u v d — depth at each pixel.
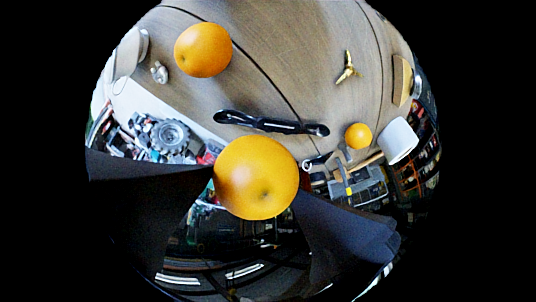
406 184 0.880
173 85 0.119
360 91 0.119
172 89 0.125
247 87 0.142
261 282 1.099
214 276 1.062
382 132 0.187
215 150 1.399
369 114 0.155
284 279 1.204
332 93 0.138
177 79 0.112
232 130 0.225
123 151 1.066
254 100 0.162
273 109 0.177
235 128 0.220
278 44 0.087
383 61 0.051
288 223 4.682
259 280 1.201
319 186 4.490
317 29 0.060
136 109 0.766
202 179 0.051
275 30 0.071
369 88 0.107
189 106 0.163
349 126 0.196
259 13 0.051
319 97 0.149
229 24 0.061
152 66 0.073
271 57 0.103
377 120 0.162
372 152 0.299
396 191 1.413
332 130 0.214
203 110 0.175
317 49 0.085
